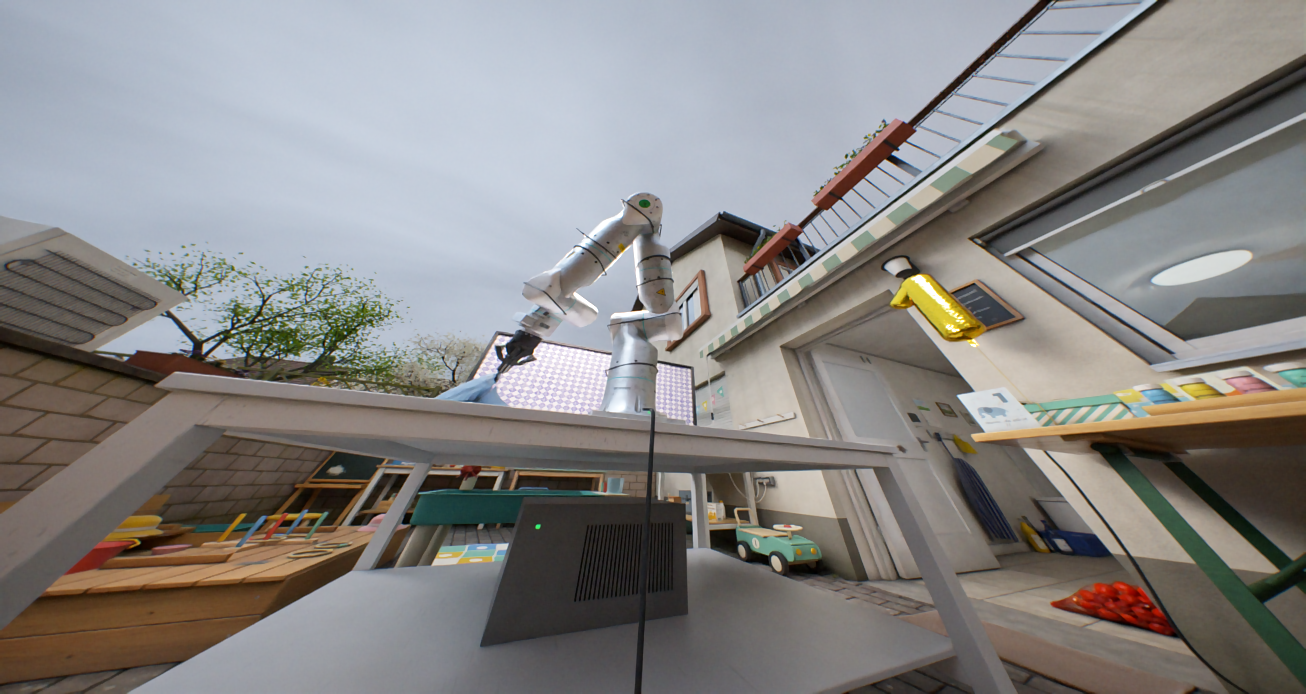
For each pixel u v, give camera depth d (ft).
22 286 3.751
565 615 1.837
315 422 1.137
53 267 3.921
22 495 3.798
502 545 6.772
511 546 1.948
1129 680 2.445
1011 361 4.002
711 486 9.459
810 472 6.312
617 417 1.668
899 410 8.249
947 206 5.245
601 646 1.658
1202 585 2.507
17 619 2.274
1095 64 4.152
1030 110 4.691
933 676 2.462
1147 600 3.470
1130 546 2.847
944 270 5.121
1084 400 2.329
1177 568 2.620
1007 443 2.555
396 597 2.259
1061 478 3.335
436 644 1.639
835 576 5.078
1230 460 2.558
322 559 3.396
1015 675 2.501
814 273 7.020
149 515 4.388
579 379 5.409
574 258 2.203
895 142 7.066
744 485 8.066
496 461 3.921
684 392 6.215
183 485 5.565
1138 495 1.935
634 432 1.644
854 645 1.732
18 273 3.677
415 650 1.578
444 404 1.328
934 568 1.910
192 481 5.700
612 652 1.603
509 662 1.494
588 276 2.272
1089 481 3.164
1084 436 2.060
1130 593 3.538
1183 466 2.517
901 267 5.398
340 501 9.284
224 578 2.717
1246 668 2.278
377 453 2.289
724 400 10.739
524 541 1.985
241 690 1.258
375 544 3.030
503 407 1.421
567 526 2.133
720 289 13.580
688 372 6.639
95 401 4.143
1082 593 3.826
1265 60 2.984
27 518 0.784
